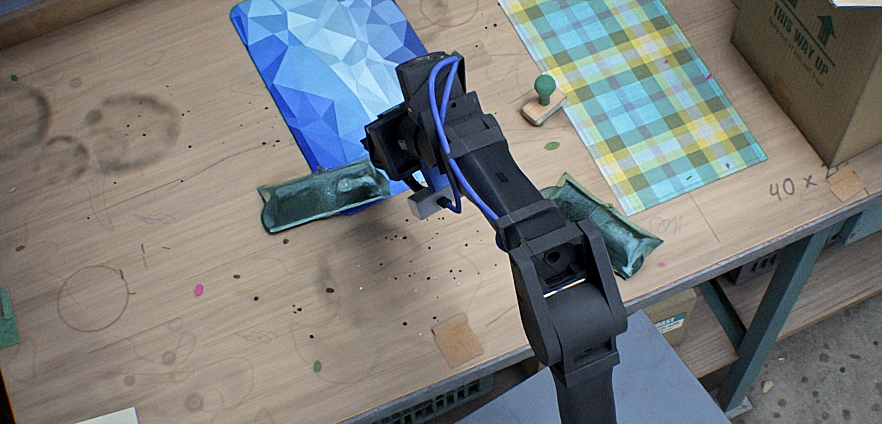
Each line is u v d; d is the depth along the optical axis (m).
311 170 1.720
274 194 1.672
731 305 2.342
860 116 1.612
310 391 1.555
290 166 1.724
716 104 1.772
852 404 2.487
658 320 2.150
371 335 1.594
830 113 1.647
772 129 1.752
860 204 1.694
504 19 1.853
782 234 1.669
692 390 1.531
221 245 1.661
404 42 1.828
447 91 1.328
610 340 1.179
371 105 1.771
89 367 1.570
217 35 1.843
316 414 1.539
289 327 1.600
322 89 1.786
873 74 1.519
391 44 1.827
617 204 1.690
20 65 1.820
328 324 1.602
